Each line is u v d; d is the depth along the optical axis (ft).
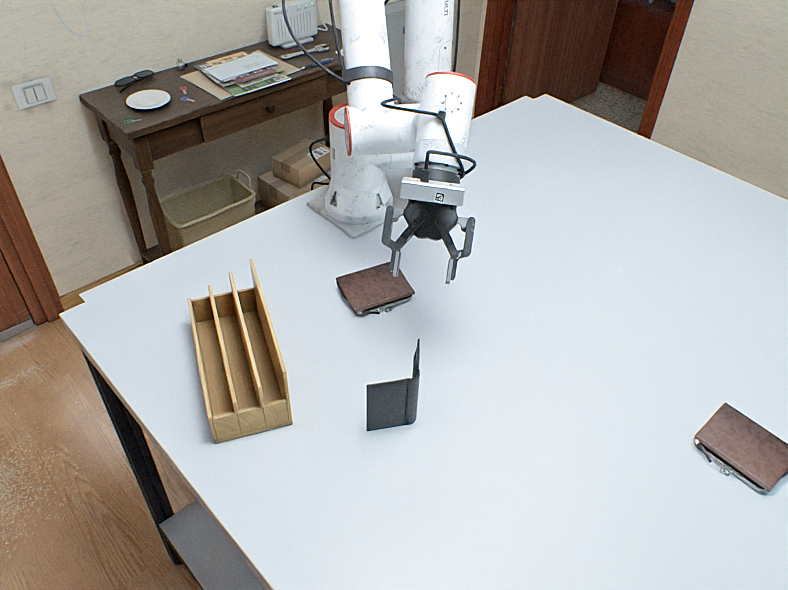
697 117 8.711
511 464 3.235
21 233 7.230
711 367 3.750
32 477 6.491
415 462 3.227
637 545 2.942
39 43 6.407
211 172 8.592
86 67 6.829
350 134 3.485
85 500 6.328
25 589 5.686
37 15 6.268
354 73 3.522
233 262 4.305
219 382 3.525
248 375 3.567
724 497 3.134
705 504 3.103
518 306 4.078
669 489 3.158
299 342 3.796
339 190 4.529
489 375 3.656
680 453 3.312
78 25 6.565
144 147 6.586
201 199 8.332
